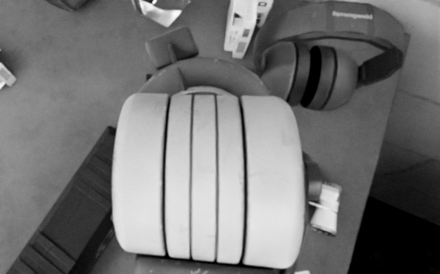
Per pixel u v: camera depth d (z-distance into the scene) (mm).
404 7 551
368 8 378
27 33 639
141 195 158
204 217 154
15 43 635
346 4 380
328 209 472
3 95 605
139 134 165
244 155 157
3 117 592
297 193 147
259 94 260
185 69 270
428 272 1245
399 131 862
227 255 161
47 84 602
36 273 434
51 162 559
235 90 263
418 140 859
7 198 548
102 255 507
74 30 630
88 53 612
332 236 474
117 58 603
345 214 489
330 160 513
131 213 160
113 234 504
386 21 376
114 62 601
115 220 165
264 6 540
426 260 1256
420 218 1300
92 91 589
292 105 506
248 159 153
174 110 172
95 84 592
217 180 154
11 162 566
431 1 522
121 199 160
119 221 163
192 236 158
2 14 658
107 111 575
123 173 161
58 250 439
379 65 450
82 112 579
